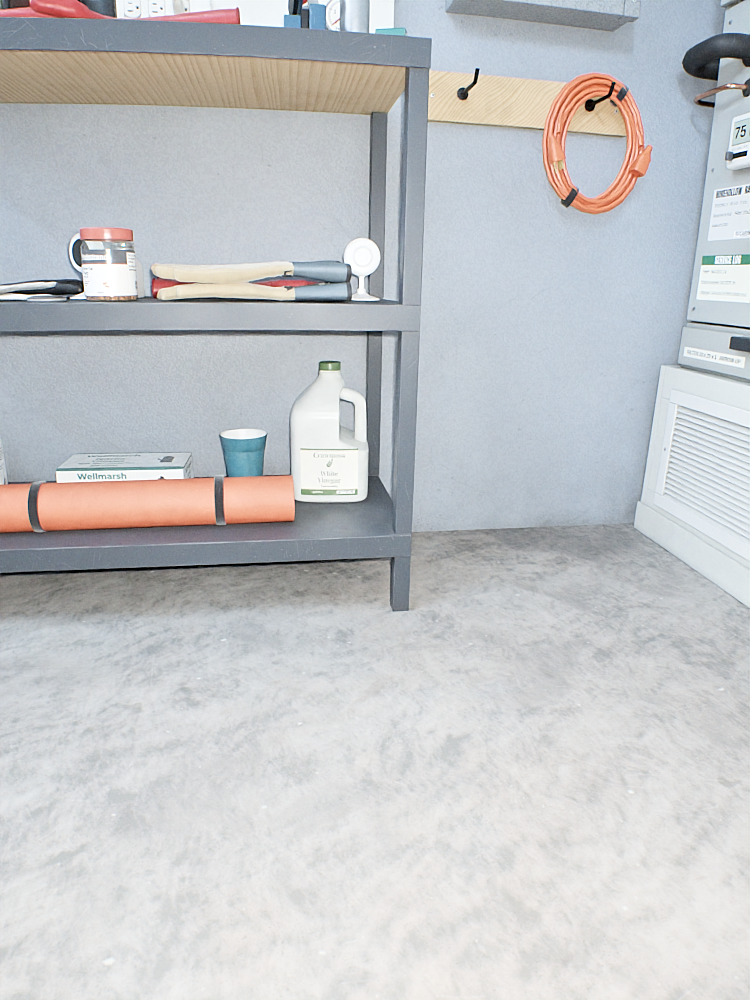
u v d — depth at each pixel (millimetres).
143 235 1252
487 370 1449
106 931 570
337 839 684
